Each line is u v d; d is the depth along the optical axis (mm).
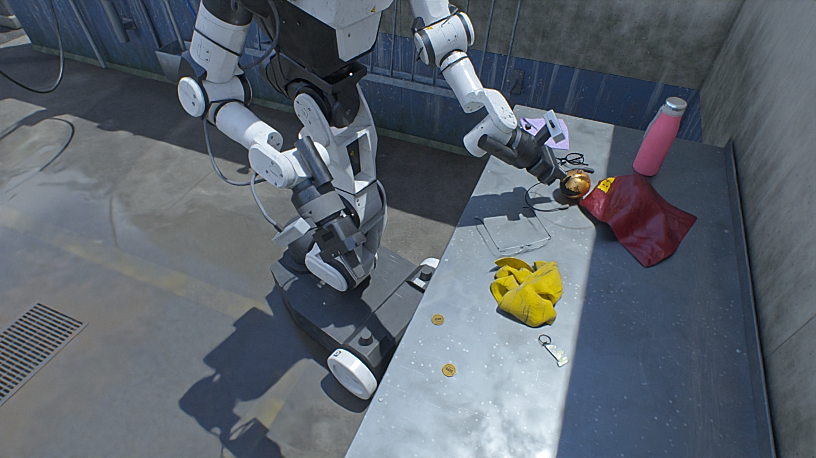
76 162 2591
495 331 943
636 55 1984
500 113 1012
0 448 1510
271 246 2151
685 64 1934
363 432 798
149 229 2223
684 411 829
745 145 1285
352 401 1632
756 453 779
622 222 1103
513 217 1182
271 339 1804
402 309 1679
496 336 935
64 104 3027
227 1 792
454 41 1073
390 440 789
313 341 1799
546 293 945
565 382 866
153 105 3027
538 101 2299
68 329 1825
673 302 998
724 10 1759
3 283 1986
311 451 1512
